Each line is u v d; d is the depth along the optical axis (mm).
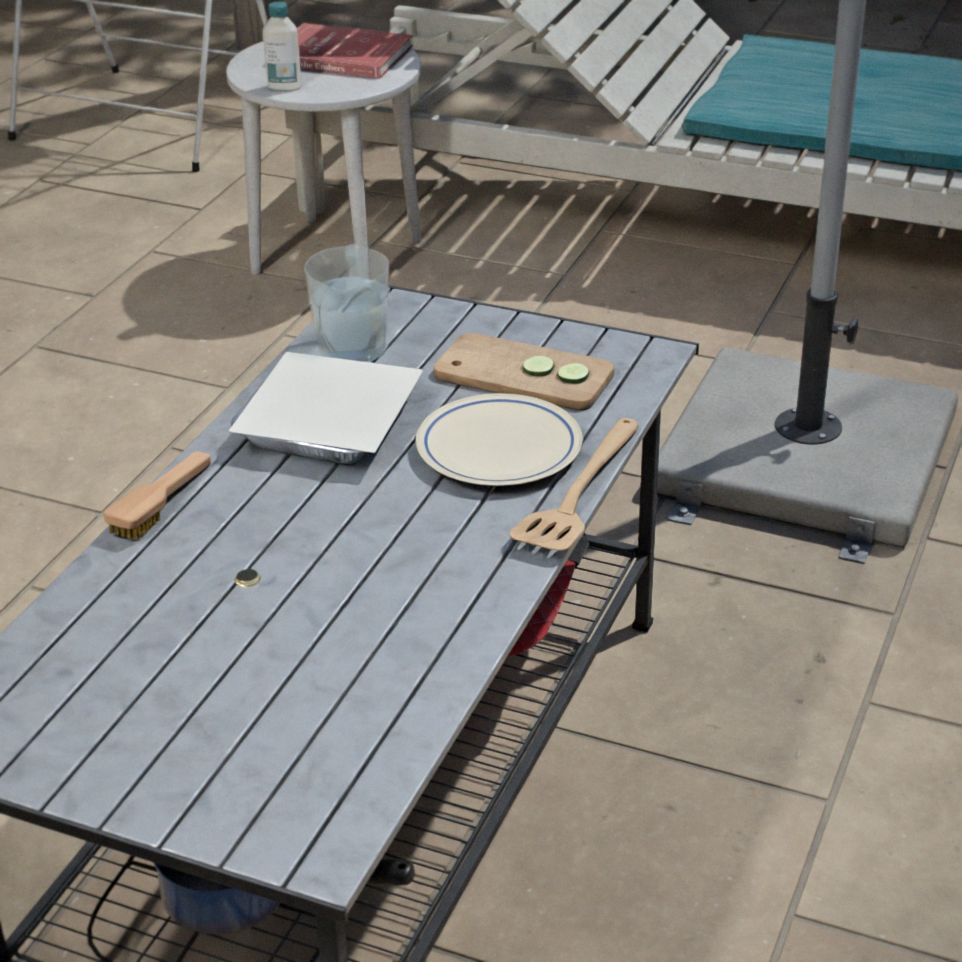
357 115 3553
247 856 1759
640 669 2749
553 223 4028
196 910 2073
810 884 2380
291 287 3794
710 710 2669
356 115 3551
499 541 2186
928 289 3742
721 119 3631
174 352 3574
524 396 2426
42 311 3725
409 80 3587
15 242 3991
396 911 2352
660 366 2525
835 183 2906
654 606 2877
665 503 3113
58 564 2994
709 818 2484
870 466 3088
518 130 3745
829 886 2376
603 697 2697
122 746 1893
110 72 4827
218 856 1760
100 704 1949
